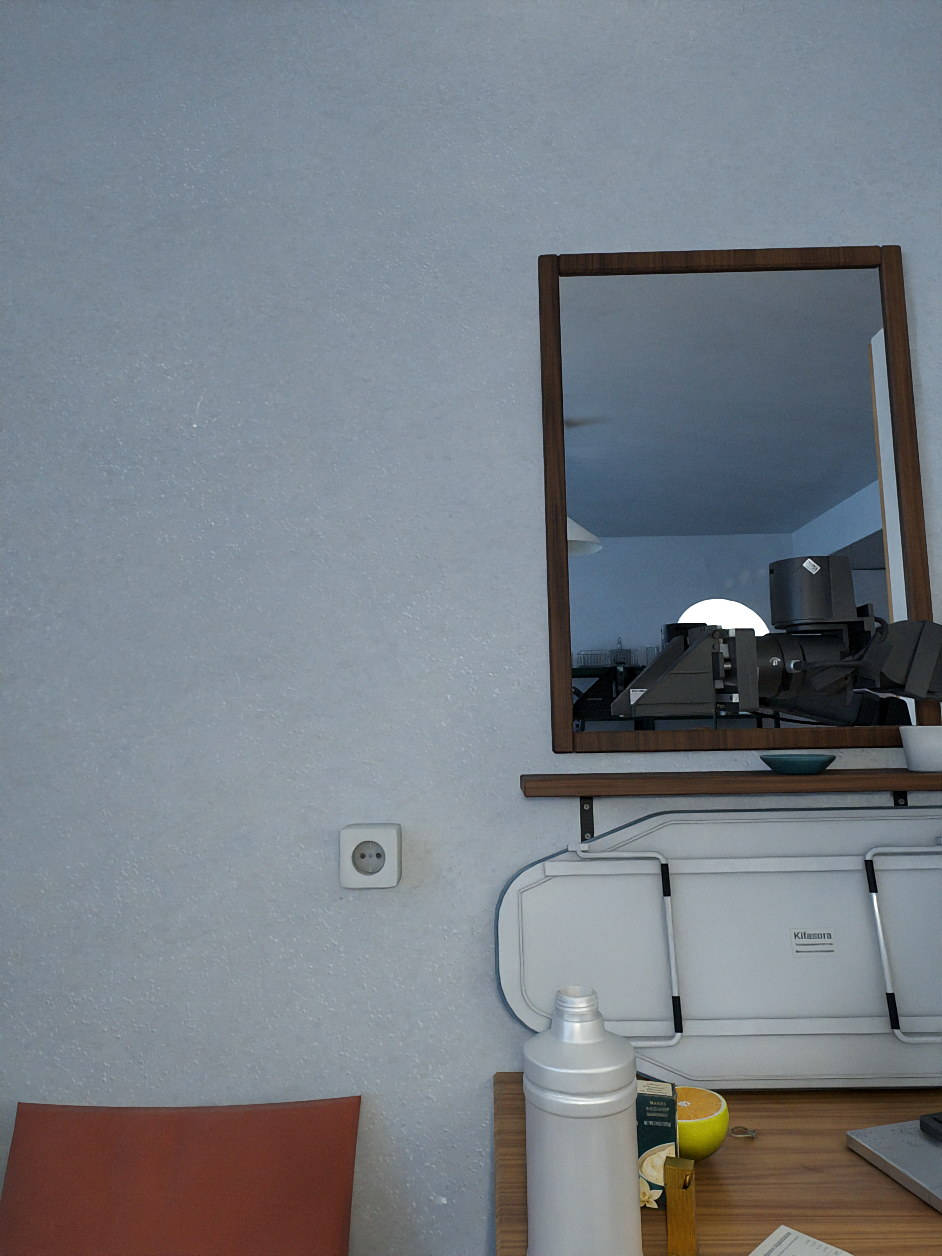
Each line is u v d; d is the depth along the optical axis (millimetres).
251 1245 848
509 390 1068
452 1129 960
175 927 994
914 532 1016
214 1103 969
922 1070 883
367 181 1107
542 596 1035
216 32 1138
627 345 1060
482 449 1059
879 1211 672
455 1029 974
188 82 1130
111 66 1135
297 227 1101
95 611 1043
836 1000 906
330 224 1101
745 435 1043
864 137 1102
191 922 994
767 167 1099
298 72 1129
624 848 962
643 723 1001
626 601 1020
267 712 1023
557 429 1040
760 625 1013
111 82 1132
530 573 1038
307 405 1071
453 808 1005
